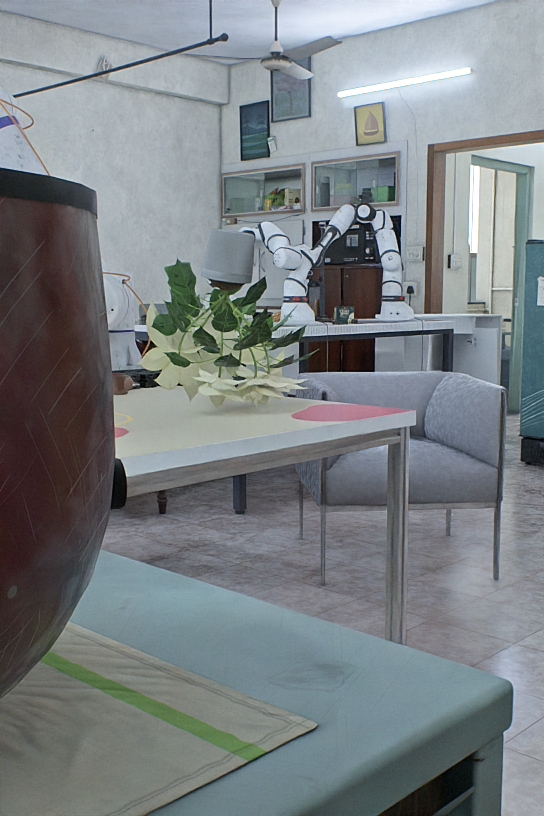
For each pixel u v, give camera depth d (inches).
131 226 302.95
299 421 77.68
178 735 17.48
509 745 87.48
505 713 19.93
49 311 14.07
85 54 279.65
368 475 133.50
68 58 275.57
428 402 154.65
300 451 74.66
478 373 252.59
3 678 15.08
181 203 317.23
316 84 295.74
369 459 135.10
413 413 84.65
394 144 277.13
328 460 132.72
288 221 308.02
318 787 15.76
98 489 15.69
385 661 21.09
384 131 277.78
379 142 279.72
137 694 19.25
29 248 13.72
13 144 97.51
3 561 13.60
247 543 157.58
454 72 259.48
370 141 282.61
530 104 246.59
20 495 13.57
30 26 265.72
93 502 15.57
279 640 22.36
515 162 307.85
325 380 155.25
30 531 13.92
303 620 23.72
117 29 277.47
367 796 16.49
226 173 325.86
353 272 283.51
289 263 187.72
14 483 13.48
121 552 152.11
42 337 13.91
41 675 20.20
